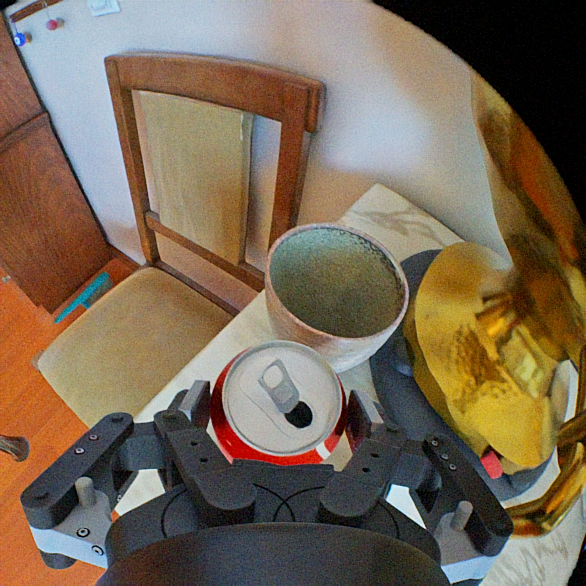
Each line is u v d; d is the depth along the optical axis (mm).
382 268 196
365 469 89
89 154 863
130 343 722
